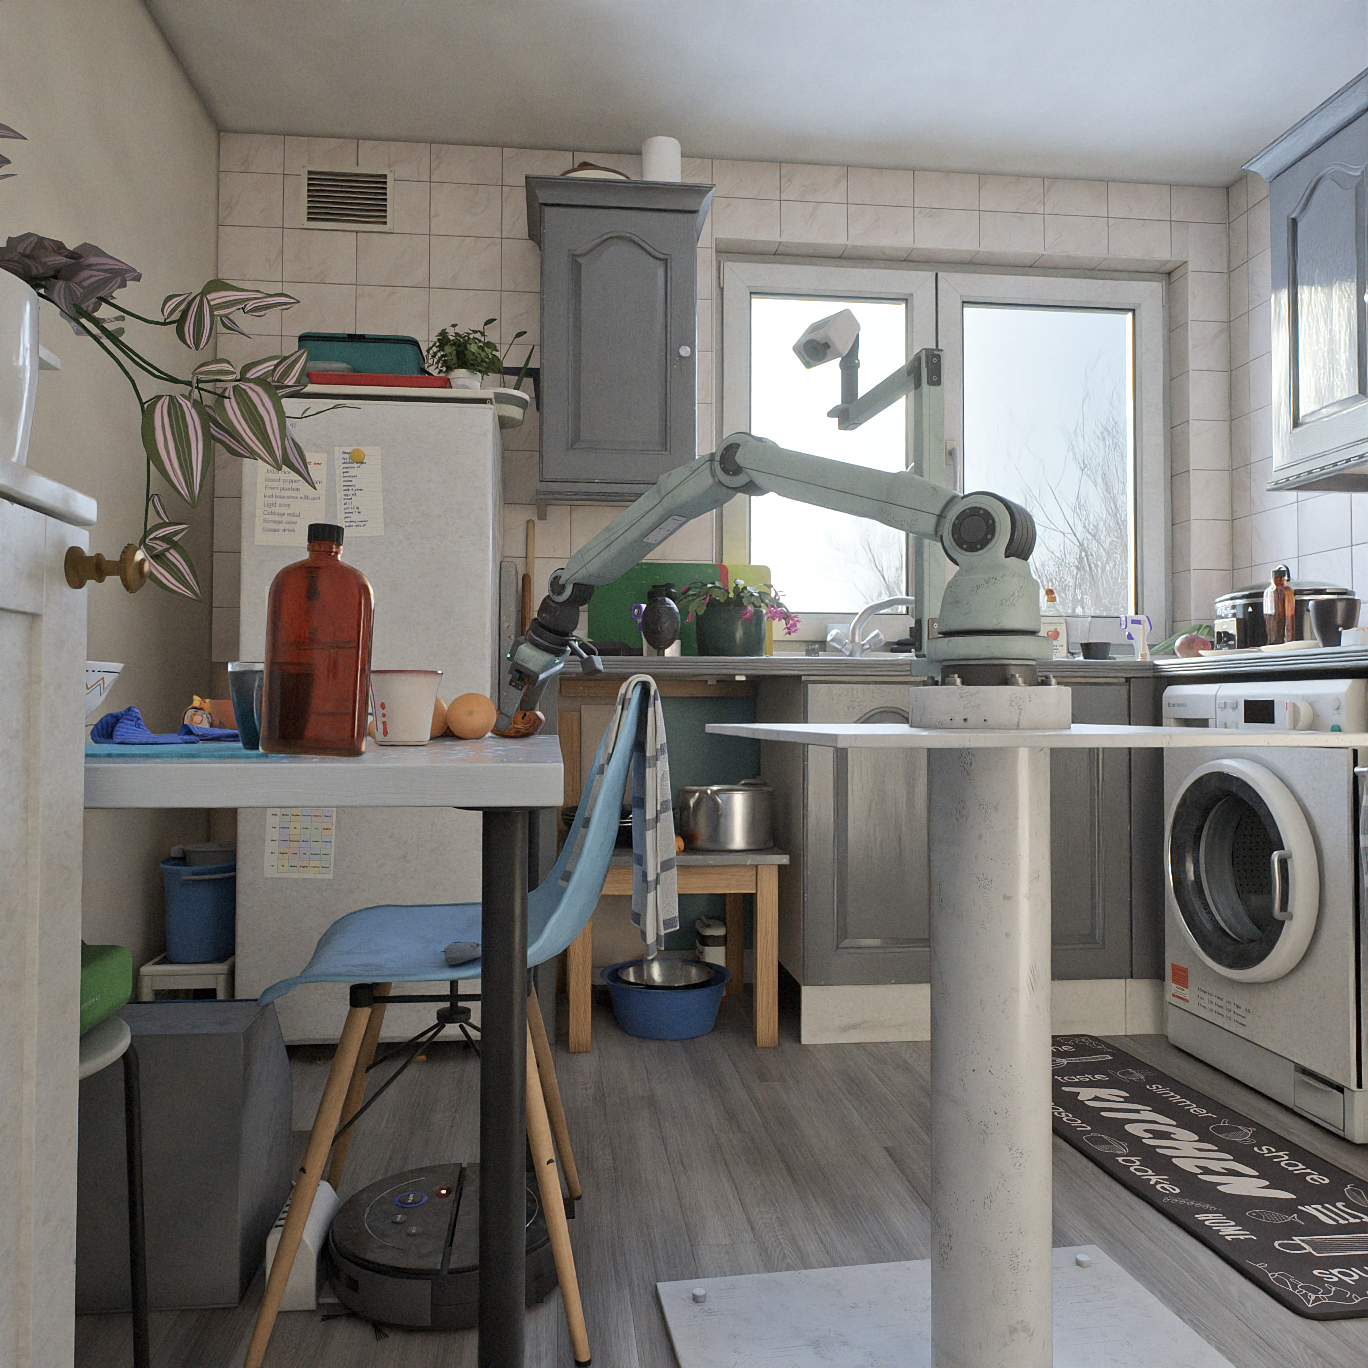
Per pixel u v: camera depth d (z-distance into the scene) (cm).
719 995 261.8
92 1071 104.7
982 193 323.9
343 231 304.4
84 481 216.4
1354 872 194.0
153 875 255.3
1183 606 331.7
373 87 279.8
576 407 278.3
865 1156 190.3
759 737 115.4
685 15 250.1
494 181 309.1
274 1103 159.4
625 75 274.1
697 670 248.7
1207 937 228.7
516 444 307.7
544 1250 142.0
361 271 304.6
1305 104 285.6
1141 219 329.0
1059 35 256.9
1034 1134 114.4
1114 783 259.8
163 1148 141.0
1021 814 114.8
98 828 224.2
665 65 269.7
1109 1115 208.5
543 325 277.4
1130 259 329.9
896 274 328.4
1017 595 116.3
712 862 248.9
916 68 270.5
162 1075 141.2
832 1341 132.3
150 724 252.8
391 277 305.4
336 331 303.5
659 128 299.1
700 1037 258.7
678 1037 256.1
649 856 144.6
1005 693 112.8
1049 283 333.3
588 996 247.4
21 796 73.1
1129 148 308.6
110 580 229.4
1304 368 251.1
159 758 95.5
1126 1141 195.9
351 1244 140.5
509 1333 91.4
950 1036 116.8
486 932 92.5
